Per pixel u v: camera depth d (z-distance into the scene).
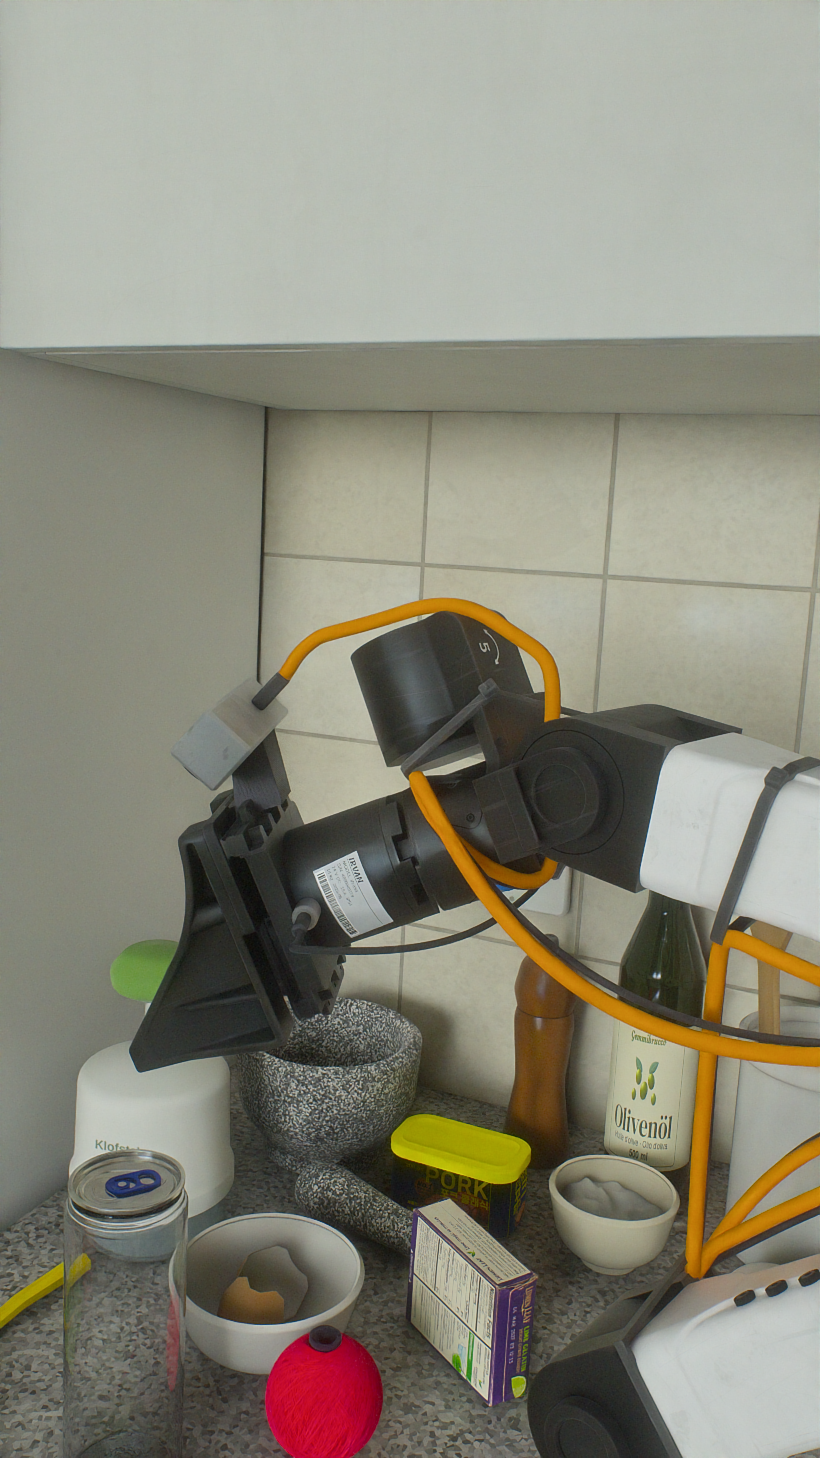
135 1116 0.744
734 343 0.552
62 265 0.673
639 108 0.537
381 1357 0.689
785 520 0.848
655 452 0.879
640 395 0.765
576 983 0.443
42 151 0.669
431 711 0.511
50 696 0.792
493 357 0.627
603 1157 0.825
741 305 0.529
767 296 0.525
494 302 0.575
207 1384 0.661
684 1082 0.848
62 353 0.705
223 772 0.488
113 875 0.877
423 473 0.955
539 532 0.922
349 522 0.987
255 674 1.029
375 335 0.602
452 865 0.505
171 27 0.627
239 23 0.611
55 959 0.827
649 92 0.534
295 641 1.022
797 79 0.509
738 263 0.528
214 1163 0.776
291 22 0.599
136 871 0.902
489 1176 0.800
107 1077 0.766
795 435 0.838
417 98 0.578
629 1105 0.855
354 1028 0.958
